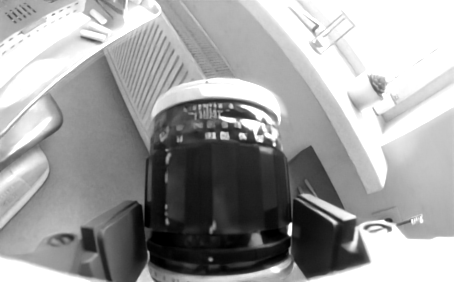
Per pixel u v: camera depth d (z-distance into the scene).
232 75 0.666
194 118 0.079
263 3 0.427
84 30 0.249
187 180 0.071
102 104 1.102
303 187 0.514
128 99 1.129
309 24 0.508
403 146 0.402
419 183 0.384
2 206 0.546
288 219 0.079
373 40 0.526
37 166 0.672
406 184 0.415
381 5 0.451
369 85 0.390
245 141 0.077
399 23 0.434
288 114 0.635
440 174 0.333
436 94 0.413
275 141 0.086
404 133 0.393
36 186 0.735
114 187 0.970
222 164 0.072
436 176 0.343
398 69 0.498
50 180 0.809
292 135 0.650
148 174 0.086
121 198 0.967
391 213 0.456
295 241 0.085
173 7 0.740
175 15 0.686
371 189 0.387
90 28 0.252
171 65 0.686
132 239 0.074
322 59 0.452
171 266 0.067
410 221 0.271
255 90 0.086
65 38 0.228
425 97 0.453
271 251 0.069
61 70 0.211
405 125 0.429
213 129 0.076
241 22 0.628
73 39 0.235
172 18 0.649
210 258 0.063
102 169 0.973
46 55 0.205
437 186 0.343
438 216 0.346
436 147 0.331
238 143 0.075
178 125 0.080
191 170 0.071
